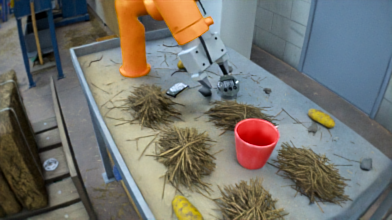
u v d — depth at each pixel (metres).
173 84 1.018
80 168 1.671
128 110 0.877
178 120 0.848
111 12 3.197
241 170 0.694
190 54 0.560
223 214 0.553
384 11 1.837
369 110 2.268
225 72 0.637
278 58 3.137
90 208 0.813
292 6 2.715
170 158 0.650
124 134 0.783
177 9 0.529
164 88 0.993
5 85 0.837
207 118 0.863
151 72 1.086
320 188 0.630
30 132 1.007
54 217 0.815
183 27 0.545
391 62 1.923
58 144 1.128
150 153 0.727
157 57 1.198
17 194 0.741
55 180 0.974
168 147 0.700
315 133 0.823
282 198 0.623
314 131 0.808
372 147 0.772
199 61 0.568
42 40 2.428
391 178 0.604
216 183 0.656
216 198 0.605
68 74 2.654
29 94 2.331
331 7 2.311
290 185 0.655
